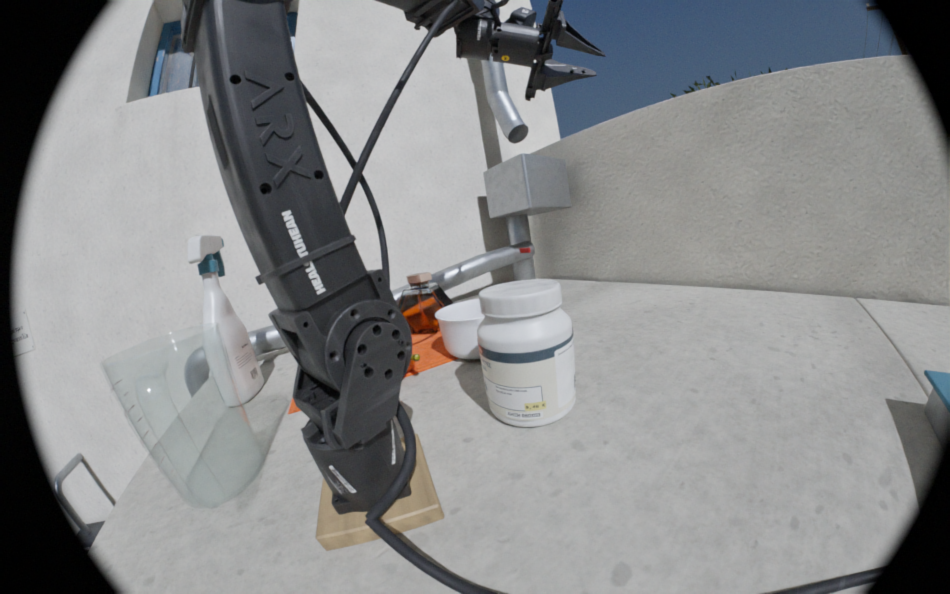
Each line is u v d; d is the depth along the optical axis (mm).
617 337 394
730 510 101
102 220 268
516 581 99
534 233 1054
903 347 118
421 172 790
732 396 199
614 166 716
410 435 150
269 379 392
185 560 70
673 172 586
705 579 71
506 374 220
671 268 656
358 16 585
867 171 218
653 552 97
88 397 234
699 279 598
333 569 103
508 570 106
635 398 241
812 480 86
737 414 175
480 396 297
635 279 754
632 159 665
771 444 131
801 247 379
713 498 115
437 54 768
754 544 74
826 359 184
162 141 346
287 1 85
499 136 954
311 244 120
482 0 235
